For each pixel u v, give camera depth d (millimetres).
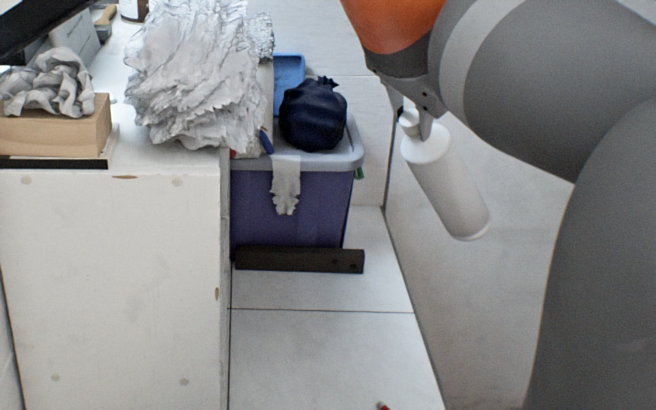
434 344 1935
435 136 930
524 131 470
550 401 372
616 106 438
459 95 510
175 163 725
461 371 1974
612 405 332
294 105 1400
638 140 328
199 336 798
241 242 1515
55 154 709
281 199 1439
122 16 1156
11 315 798
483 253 1792
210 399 842
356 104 1623
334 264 1489
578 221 345
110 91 897
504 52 467
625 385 324
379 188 1721
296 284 1473
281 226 1491
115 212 728
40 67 727
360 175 1488
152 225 733
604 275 325
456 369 1972
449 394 2016
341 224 1496
